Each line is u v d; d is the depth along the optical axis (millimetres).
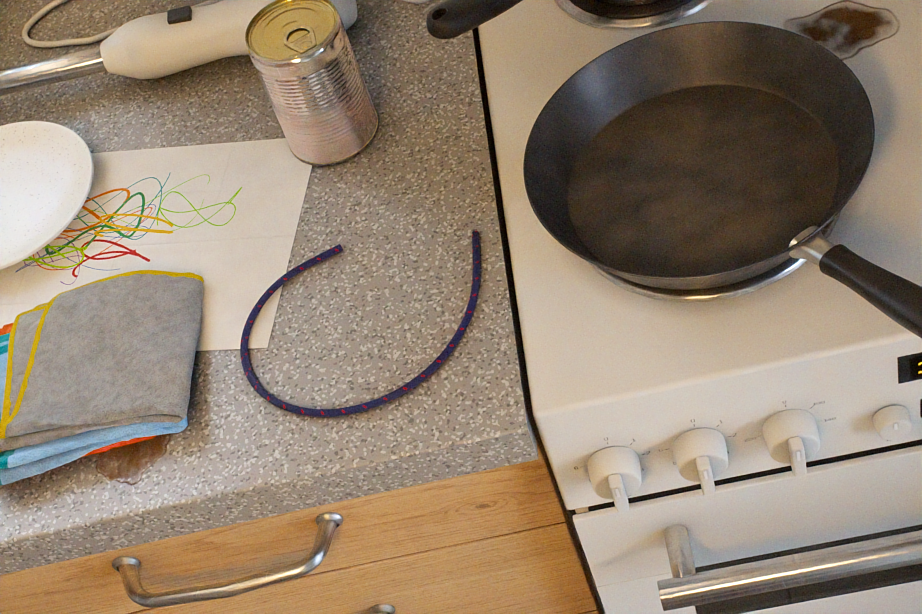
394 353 1061
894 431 1029
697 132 1108
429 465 1017
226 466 1036
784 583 1069
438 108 1203
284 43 1123
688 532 1123
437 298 1082
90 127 1292
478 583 1217
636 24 1206
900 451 1069
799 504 1106
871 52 1131
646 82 1137
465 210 1128
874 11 1156
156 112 1284
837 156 1060
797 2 1182
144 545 1131
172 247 1179
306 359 1077
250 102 1262
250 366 1086
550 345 1037
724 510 1103
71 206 1213
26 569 1142
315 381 1063
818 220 1031
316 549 1106
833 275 953
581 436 1027
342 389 1053
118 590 1177
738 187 1066
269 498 1030
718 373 990
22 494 1065
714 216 1055
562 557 1198
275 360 1084
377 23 1285
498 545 1176
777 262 1000
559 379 1018
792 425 1014
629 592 1184
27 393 1091
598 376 1011
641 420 1019
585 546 1126
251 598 1204
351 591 1210
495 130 1178
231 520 1047
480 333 1053
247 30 1140
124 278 1138
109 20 1377
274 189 1191
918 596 1226
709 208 1061
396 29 1274
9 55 1380
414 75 1234
